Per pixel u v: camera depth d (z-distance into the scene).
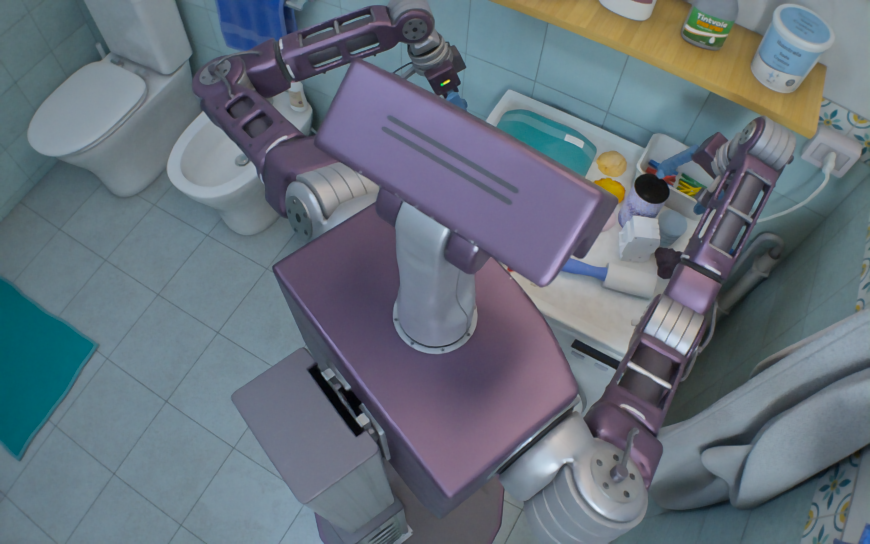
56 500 1.737
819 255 1.225
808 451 0.721
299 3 1.558
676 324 0.759
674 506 1.288
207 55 2.125
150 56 1.977
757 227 1.429
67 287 2.102
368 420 0.564
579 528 0.523
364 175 0.384
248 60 0.860
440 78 0.927
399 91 0.367
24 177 2.259
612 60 1.275
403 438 0.510
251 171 1.864
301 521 1.745
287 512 1.757
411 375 0.536
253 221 2.133
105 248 2.185
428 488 0.550
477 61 1.495
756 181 0.762
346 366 0.540
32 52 2.015
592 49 1.280
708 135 1.294
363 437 0.544
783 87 0.938
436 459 0.501
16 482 1.755
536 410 0.522
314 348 0.688
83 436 1.841
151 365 1.968
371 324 0.558
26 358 1.957
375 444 0.541
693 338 0.748
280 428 0.546
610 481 0.529
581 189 0.331
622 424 0.599
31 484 1.755
